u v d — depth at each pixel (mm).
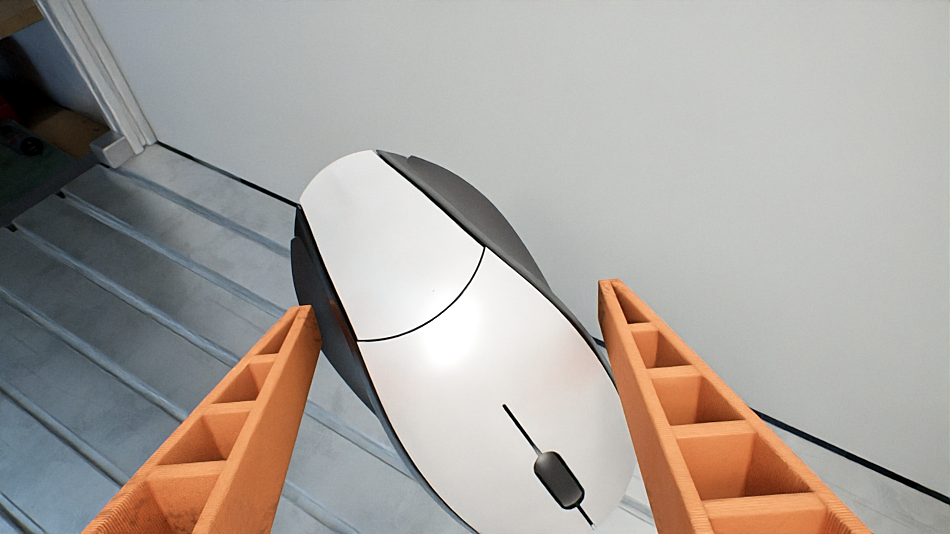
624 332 110
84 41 615
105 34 615
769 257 364
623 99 345
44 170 1089
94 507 439
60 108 1361
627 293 122
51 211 648
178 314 550
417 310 108
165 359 519
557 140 391
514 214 464
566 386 114
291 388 114
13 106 1374
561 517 127
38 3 581
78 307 560
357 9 408
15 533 429
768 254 363
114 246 610
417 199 124
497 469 113
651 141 354
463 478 114
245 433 96
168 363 517
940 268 312
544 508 123
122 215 639
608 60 333
